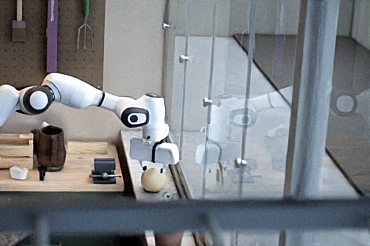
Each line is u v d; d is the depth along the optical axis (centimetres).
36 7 446.8
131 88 466.5
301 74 210.5
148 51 462.0
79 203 78.8
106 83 464.2
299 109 212.9
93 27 453.1
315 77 211.1
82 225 78.5
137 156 395.6
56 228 78.3
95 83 461.6
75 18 450.7
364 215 81.6
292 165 217.0
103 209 78.4
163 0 455.3
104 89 465.0
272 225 80.7
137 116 382.7
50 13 445.2
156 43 461.3
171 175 417.1
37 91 364.6
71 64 457.3
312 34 77.2
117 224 78.9
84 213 78.2
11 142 446.0
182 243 352.2
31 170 434.1
